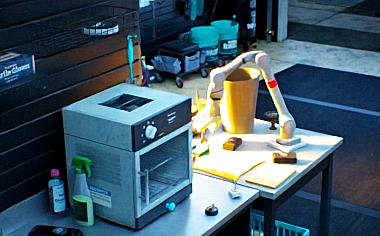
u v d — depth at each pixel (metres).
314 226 4.669
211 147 3.644
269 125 3.918
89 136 2.805
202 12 8.235
